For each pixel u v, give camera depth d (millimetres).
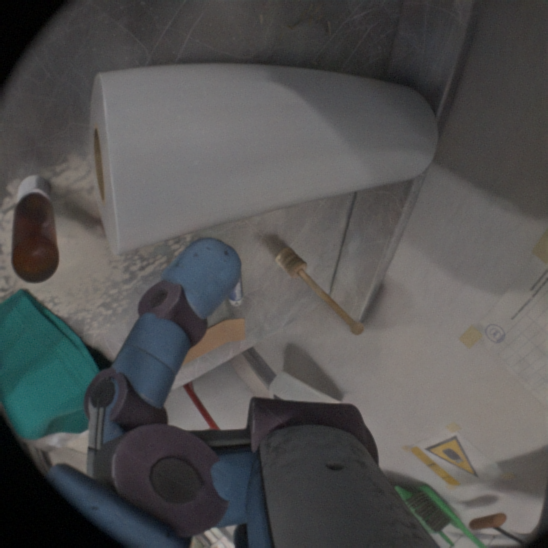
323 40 186
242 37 150
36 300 149
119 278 200
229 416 1482
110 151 81
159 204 101
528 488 321
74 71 98
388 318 430
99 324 209
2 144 87
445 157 267
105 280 192
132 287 215
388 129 171
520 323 269
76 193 141
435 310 356
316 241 355
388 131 171
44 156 112
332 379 669
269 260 318
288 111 125
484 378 333
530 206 223
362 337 501
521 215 233
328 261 405
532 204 221
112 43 103
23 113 89
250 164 120
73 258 161
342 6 172
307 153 137
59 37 79
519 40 164
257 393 1484
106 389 60
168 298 84
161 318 79
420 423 479
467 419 383
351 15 182
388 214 320
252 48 160
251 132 115
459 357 353
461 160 256
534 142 198
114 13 92
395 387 490
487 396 338
